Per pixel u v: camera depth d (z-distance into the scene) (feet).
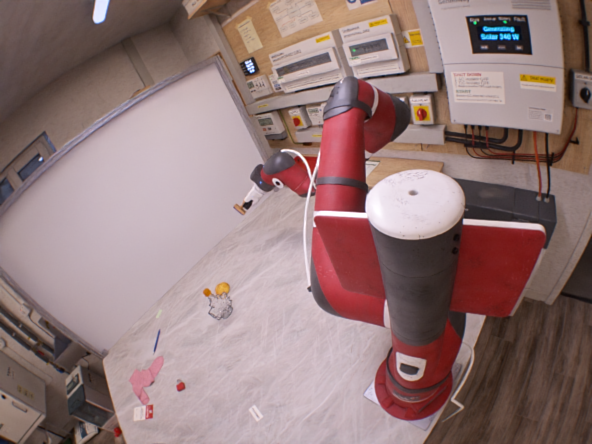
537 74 1.501
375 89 1.614
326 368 2.176
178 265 4.144
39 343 4.243
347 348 2.259
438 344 0.939
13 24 1.272
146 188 3.527
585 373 1.919
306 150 5.841
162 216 3.796
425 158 3.897
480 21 1.589
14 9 1.070
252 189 3.230
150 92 3.132
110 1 2.635
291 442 1.696
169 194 3.808
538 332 3.169
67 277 2.834
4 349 3.477
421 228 0.517
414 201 0.576
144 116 3.249
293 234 3.965
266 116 5.504
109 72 4.836
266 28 3.958
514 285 0.649
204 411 2.169
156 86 3.171
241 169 4.645
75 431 4.406
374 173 4.197
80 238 2.929
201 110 3.851
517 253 0.574
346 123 1.513
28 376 3.789
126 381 2.760
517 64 1.609
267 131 5.868
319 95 4.147
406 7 2.364
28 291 2.375
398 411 1.562
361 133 1.525
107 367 3.073
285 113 5.340
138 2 3.316
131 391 2.600
